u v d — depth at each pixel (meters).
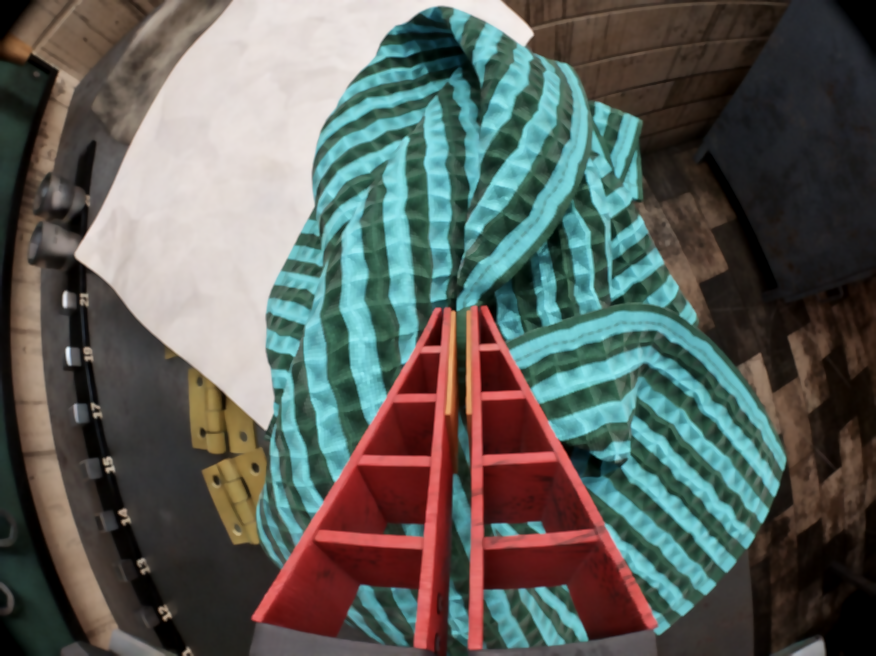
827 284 0.675
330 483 0.093
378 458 0.064
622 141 0.137
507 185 0.098
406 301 0.102
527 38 0.156
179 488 0.168
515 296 0.114
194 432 0.167
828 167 0.528
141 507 0.174
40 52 0.203
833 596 0.764
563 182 0.100
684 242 1.097
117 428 0.183
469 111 0.125
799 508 0.895
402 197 0.106
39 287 0.226
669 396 0.126
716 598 0.113
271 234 0.168
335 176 0.128
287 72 0.182
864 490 0.809
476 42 0.100
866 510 0.789
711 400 0.121
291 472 0.097
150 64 0.217
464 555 0.094
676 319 0.114
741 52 0.627
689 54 0.638
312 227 0.160
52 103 0.242
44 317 0.218
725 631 0.109
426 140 0.115
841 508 0.835
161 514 0.170
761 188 0.820
